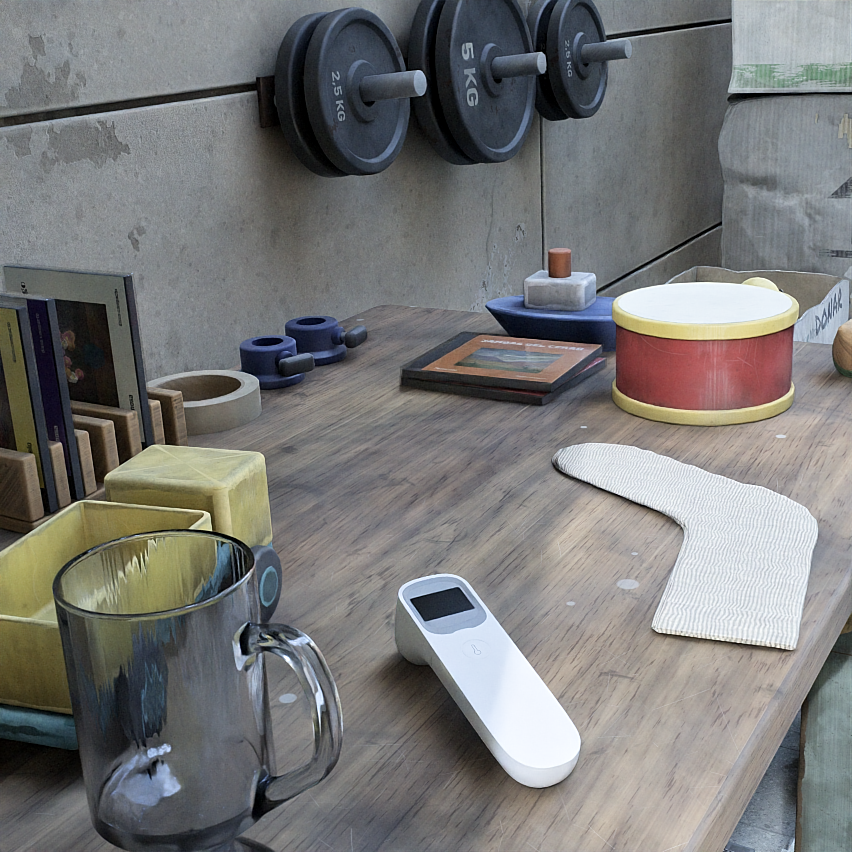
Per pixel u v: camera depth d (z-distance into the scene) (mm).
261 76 1247
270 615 686
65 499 834
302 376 1119
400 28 1459
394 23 1446
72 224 1059
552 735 529
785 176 2117
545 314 1156
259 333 1301
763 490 813
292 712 598
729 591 681
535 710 542
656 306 986
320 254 1377
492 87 1478
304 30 1227
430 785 537
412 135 1511
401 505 835
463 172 1631
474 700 545
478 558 750
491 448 930
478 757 555
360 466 908
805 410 975
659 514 798
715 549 732
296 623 683
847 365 1040
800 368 1080
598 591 701
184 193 1175
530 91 1567
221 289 1239
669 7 2192
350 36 1240
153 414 898
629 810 514
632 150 2127
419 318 1317
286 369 1076
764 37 2056
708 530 758
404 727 581
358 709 597
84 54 1047
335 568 747
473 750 560
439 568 740
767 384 953
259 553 671
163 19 1122
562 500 829
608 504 818
